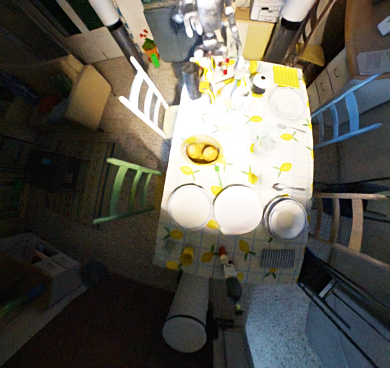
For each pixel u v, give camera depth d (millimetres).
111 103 1749
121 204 1492
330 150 1272
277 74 690
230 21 672
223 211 614
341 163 1193
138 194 1482
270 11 843
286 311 1062
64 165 1292
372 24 673
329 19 975
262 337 1040
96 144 1664
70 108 1119
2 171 1531
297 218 548
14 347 778
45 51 1672
